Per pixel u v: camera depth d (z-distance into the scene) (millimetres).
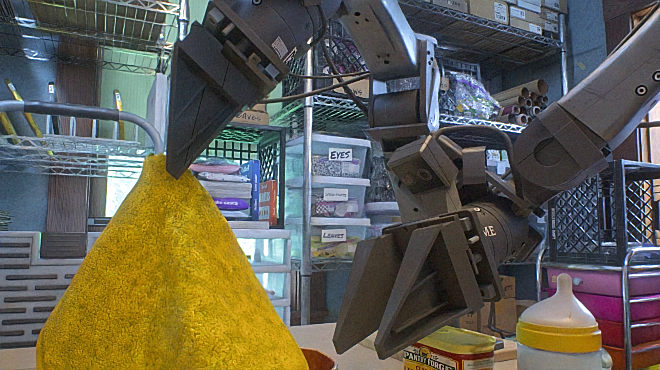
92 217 1561
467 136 1999
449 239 333
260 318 338
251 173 1527
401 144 671
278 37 355
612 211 1904
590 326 380
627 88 353
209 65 336
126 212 334
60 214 1512
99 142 1145
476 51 2063
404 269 329
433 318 335
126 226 331
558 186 392
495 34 1925
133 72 1629
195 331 296
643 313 1437
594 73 369
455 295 335
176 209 342
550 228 1651
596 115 364
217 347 292
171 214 340
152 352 316
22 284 917
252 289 357
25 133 1500
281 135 1532
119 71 1686
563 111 377
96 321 319
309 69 1436
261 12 349
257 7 349
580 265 1498
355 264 384
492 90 2439
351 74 640
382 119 601
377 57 564
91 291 322
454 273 330
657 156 1853
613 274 1412
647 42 348
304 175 1408
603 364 1243
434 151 383
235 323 313
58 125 1120
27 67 1516
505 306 1724
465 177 422
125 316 322
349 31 531
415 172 392
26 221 1483
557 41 1963
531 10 1911
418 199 453
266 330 330
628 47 355
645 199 1793
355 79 655
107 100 1659
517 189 409
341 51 1493
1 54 1456
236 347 298
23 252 933
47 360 320
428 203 406
